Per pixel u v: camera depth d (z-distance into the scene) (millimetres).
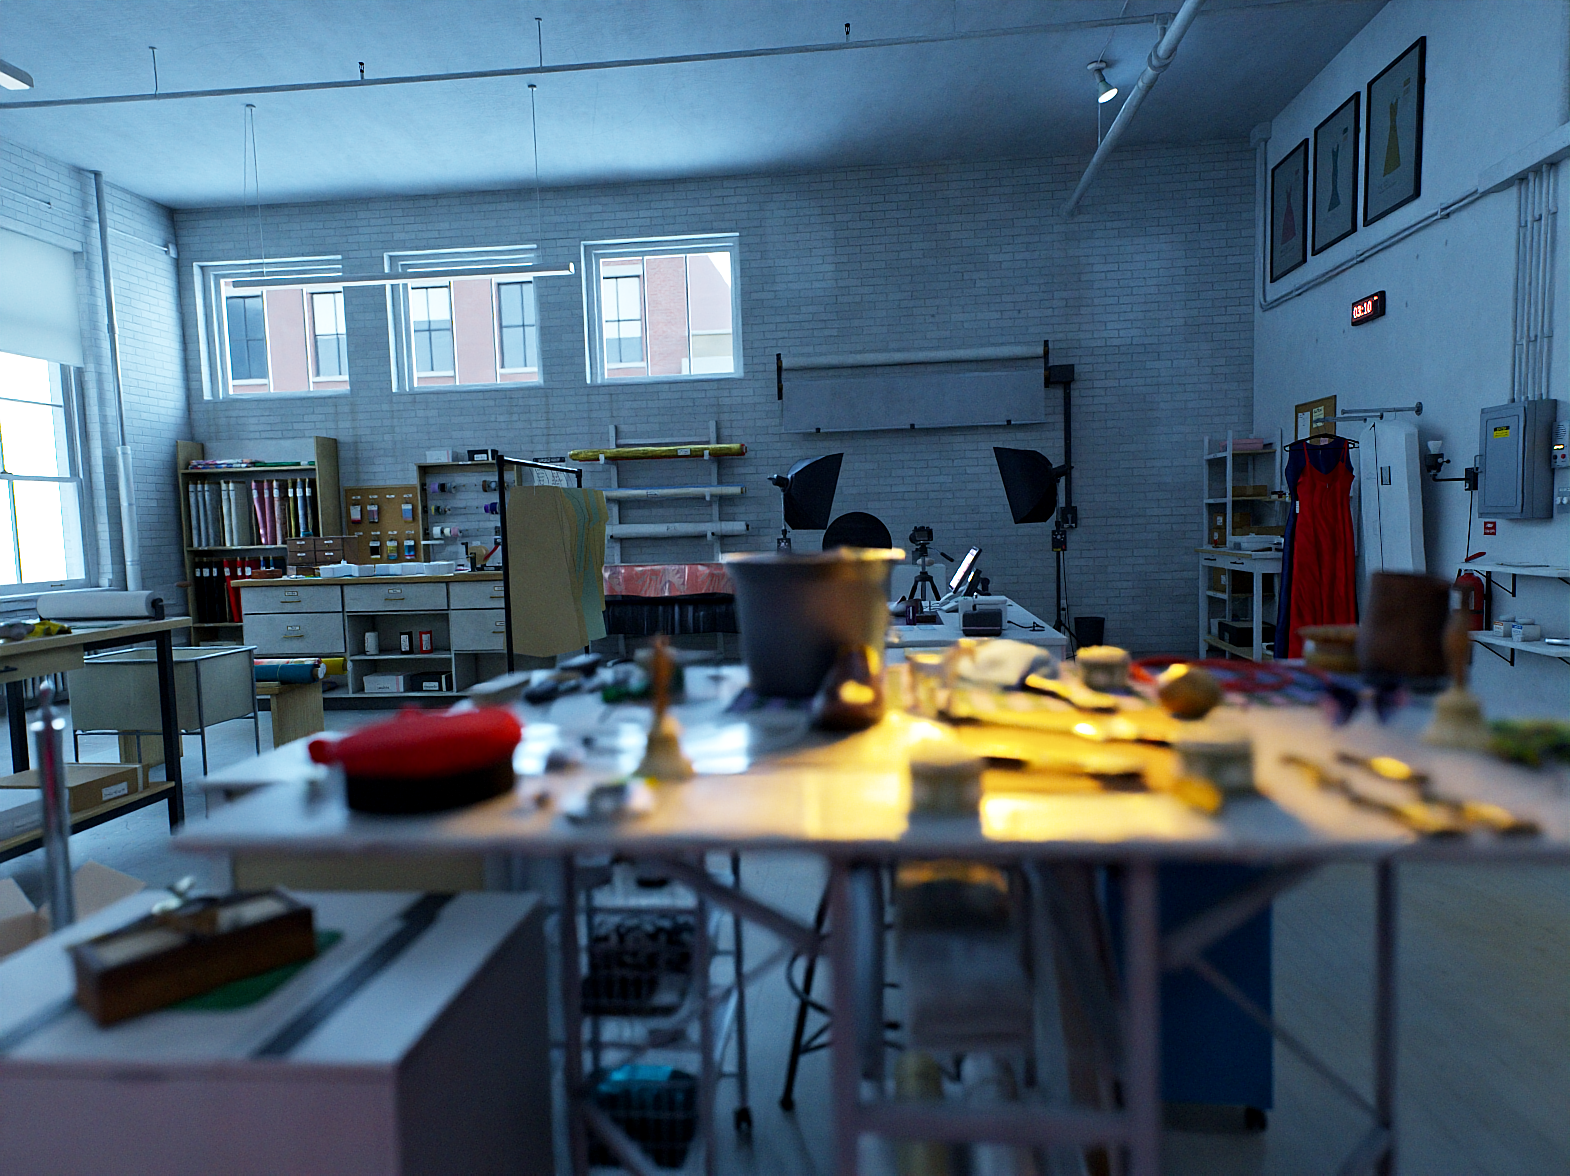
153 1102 1158
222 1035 1199
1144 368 8353
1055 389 8440
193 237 9125
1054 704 1503
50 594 4055
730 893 1145
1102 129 7846
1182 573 8449
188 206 9053
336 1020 1224
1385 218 6107
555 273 6838
